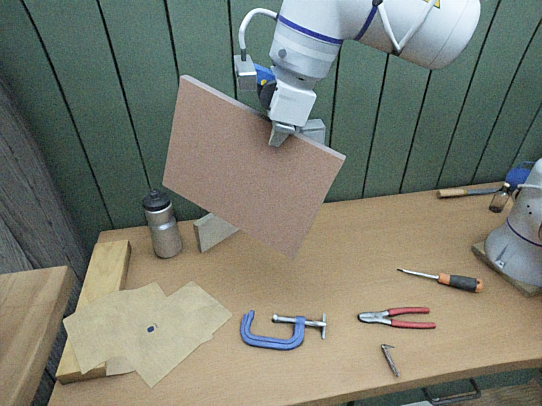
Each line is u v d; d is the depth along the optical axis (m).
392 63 0.985
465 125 1.157
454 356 0.794
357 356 0.795
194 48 0.868
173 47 0.932
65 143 0.949
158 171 1.048
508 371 0.872
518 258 0.922
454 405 1.379
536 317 0.873
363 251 1.045
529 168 1.328
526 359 0.795
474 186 1.298
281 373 0.766
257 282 0.956
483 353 0.800
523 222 0.890
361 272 0.983
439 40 0.483
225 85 0.934
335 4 0.469
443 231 1.112
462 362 0.784
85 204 1.069
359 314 0.863
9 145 0.809
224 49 0.882
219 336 0.834
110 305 0.853
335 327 0.851
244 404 0.718
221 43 0.872
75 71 0.850
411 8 0.466
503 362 0.787
